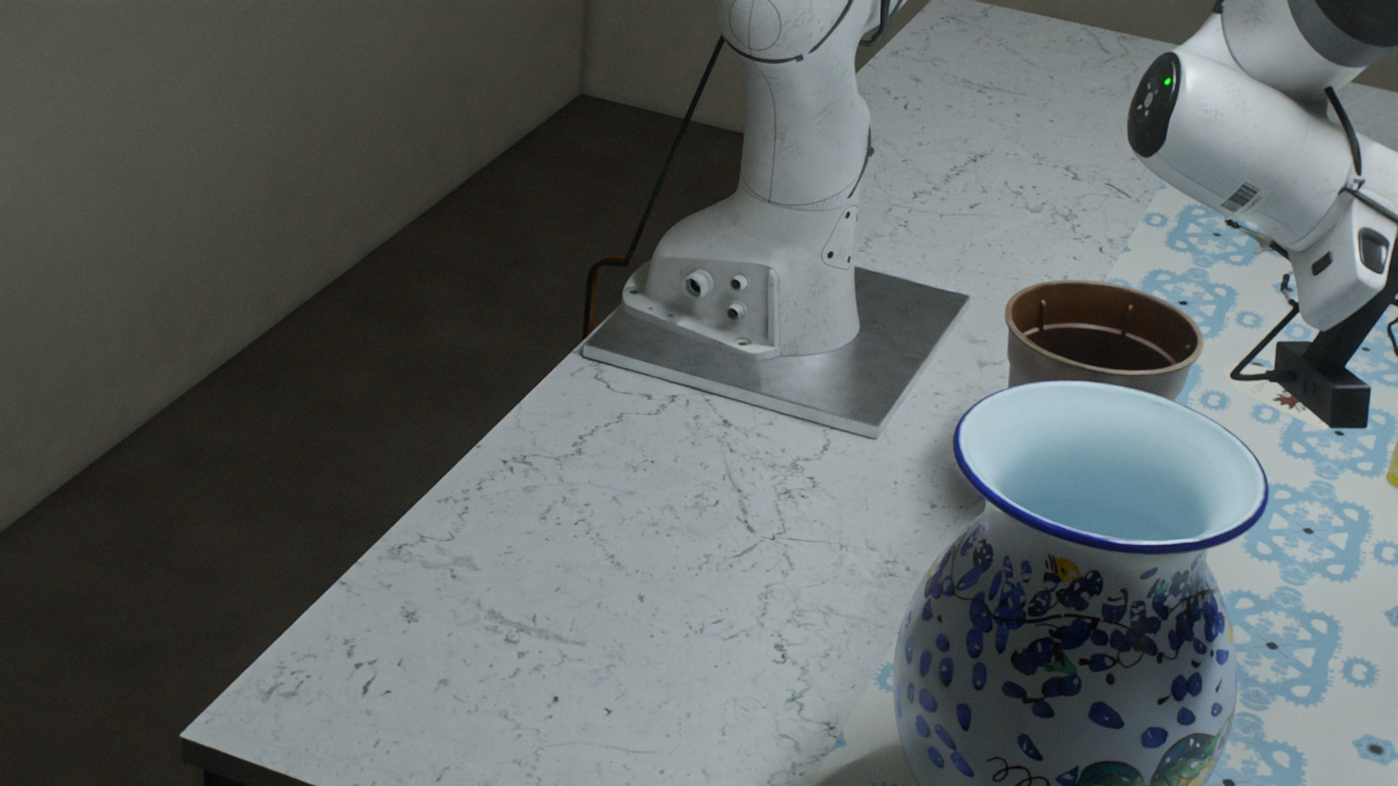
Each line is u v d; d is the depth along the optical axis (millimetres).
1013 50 2730
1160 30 4003
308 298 3678
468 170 4138
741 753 1498
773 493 1790
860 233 2232
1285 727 1573
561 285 3803
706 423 1878
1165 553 1227
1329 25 1350
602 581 1662
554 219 4029
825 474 1822
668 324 1986
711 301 1977
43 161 2883
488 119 4160
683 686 1558
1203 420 1357
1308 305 1406
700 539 1722
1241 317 2137
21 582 2928
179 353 3337
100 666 2787
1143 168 2439
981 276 2170
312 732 1480
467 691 1532
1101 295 1827
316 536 3079
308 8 3418
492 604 1624
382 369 3500
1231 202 1398
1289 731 1570
